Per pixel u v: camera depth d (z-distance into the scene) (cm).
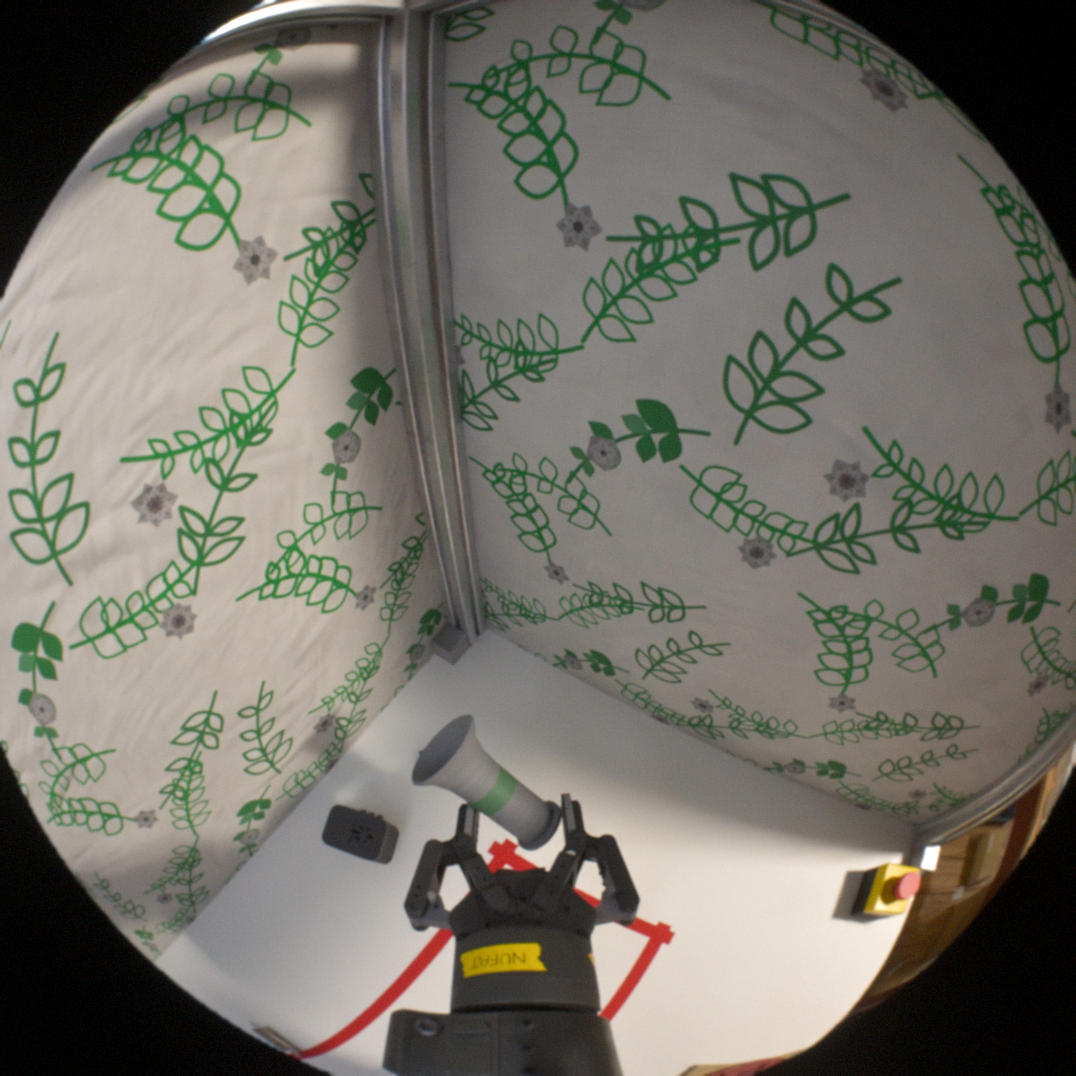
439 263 28.9
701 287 22.0
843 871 34.7
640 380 27.9
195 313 18.4
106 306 13.1
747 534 30.0
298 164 18.9
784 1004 21.8
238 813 32.7
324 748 43.7
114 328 14.1
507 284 28.6
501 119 20.7
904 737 30.9
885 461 21.2
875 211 14.0
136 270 13.8
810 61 10.0
